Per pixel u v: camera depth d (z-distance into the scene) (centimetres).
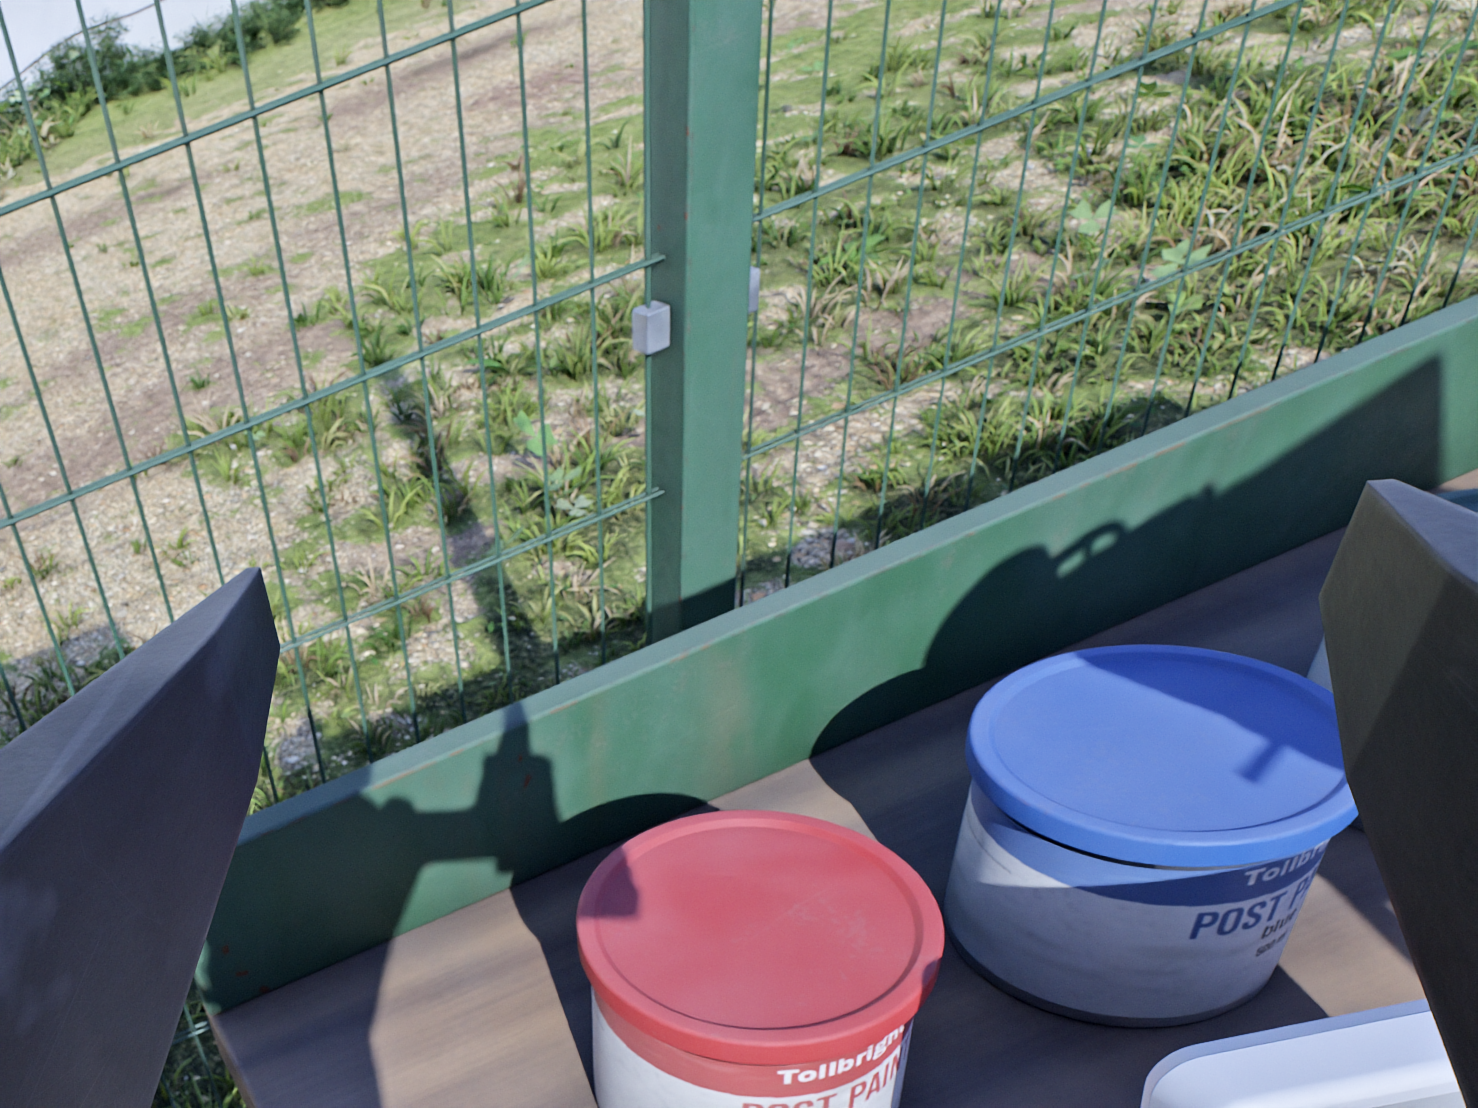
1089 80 101.1
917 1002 33.8
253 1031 50.1
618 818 51.3
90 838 10.3
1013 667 53.0
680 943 37.2
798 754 52.2
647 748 49.5
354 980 50.6
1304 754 36.0
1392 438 51.7
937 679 52.1
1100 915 37.8
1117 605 52.6
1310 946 40.4
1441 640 8.1
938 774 50.1
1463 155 116.3
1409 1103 23.2
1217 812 35.4
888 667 50.8
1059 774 38.0
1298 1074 23.1
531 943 49.4
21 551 97.8
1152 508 50.0
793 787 51.7
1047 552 49.7
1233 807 35.4
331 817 46.8
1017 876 39.4
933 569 48.4
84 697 11.1
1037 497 48.3
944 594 49.4
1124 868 36.5
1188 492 50.0
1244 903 36.2
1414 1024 23.3
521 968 48.7
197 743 11.6
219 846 12.3
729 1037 34.2
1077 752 38.4
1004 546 48.8
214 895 12.4
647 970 36.8
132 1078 11.5
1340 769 35.3
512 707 47.7
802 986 34.9
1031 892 39.2
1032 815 37.4
